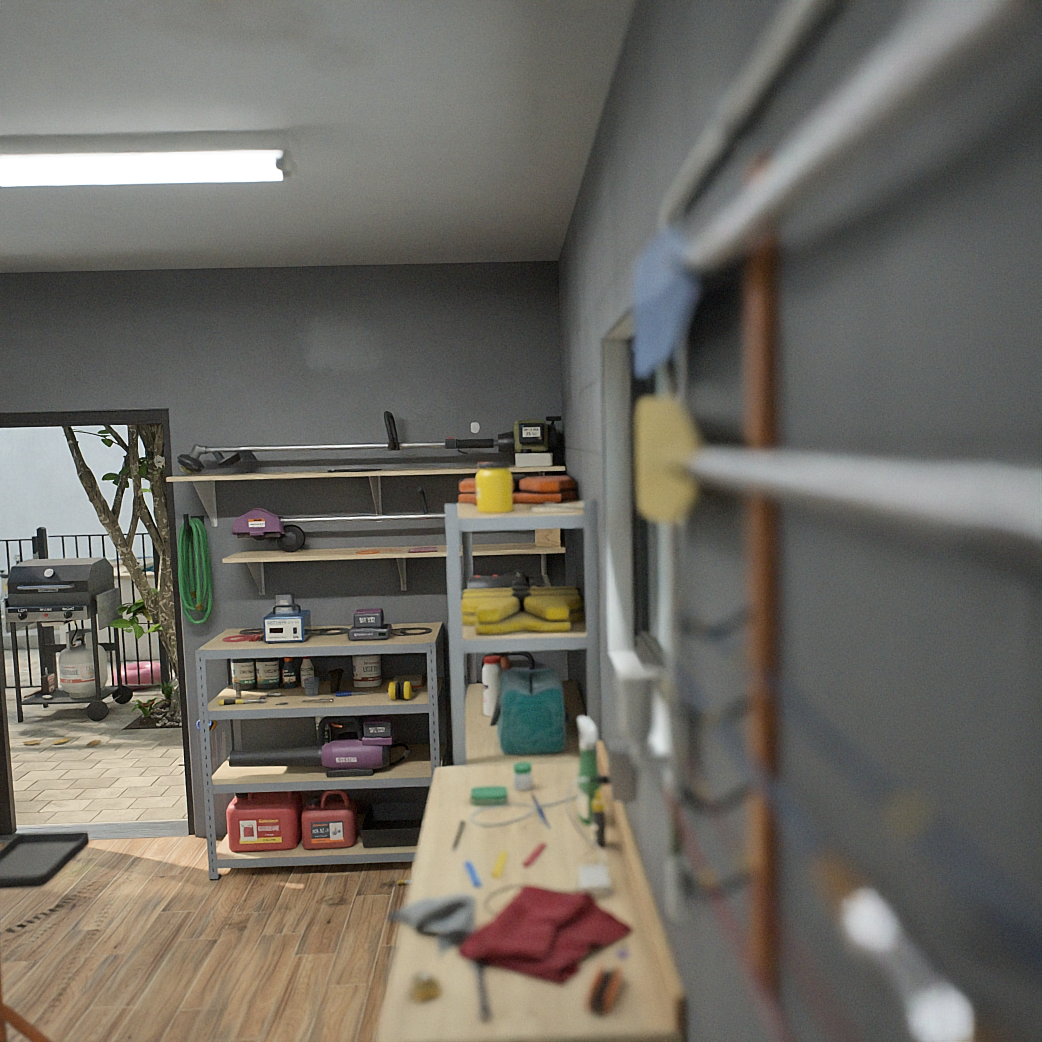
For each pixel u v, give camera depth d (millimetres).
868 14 621
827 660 739
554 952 1635
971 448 500
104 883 3821
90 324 4020
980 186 483
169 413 4066
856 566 671
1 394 4038
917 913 585
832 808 737
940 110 524
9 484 8905
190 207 2987
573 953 1625
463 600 2844
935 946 561
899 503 421
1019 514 321
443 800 2357
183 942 3349
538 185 2836
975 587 500
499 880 1922
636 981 1554
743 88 830
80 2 1600
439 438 4108
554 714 2721
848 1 656
